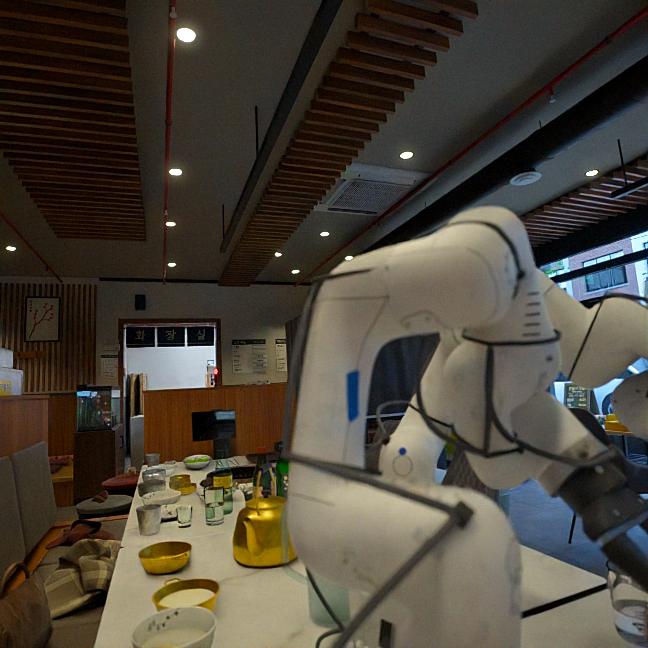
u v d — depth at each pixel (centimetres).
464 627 24.5
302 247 574.8
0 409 167.9
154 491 163.1
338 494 32.3
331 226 503.2
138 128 291.9
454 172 383.8
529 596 76.8
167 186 361.9
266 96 268.1
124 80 230.0
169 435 253.1
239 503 154.1
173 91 257.4
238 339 722.7
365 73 242.5
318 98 256.7
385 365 352.4
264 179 378.6
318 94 256.8
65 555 153.9
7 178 343.9
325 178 367.8
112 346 649.3
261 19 209.0
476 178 357.0
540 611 73.3
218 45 223.9
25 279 627.8
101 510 261.8
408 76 241.1
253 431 269.9
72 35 198.9
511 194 437.0
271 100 272.3
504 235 34.4
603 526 36.2
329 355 37.4
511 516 342.1
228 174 365.6
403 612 54.7
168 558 94.5
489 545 25.5
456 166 372.8
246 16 206.6
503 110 294.1
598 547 267.6
